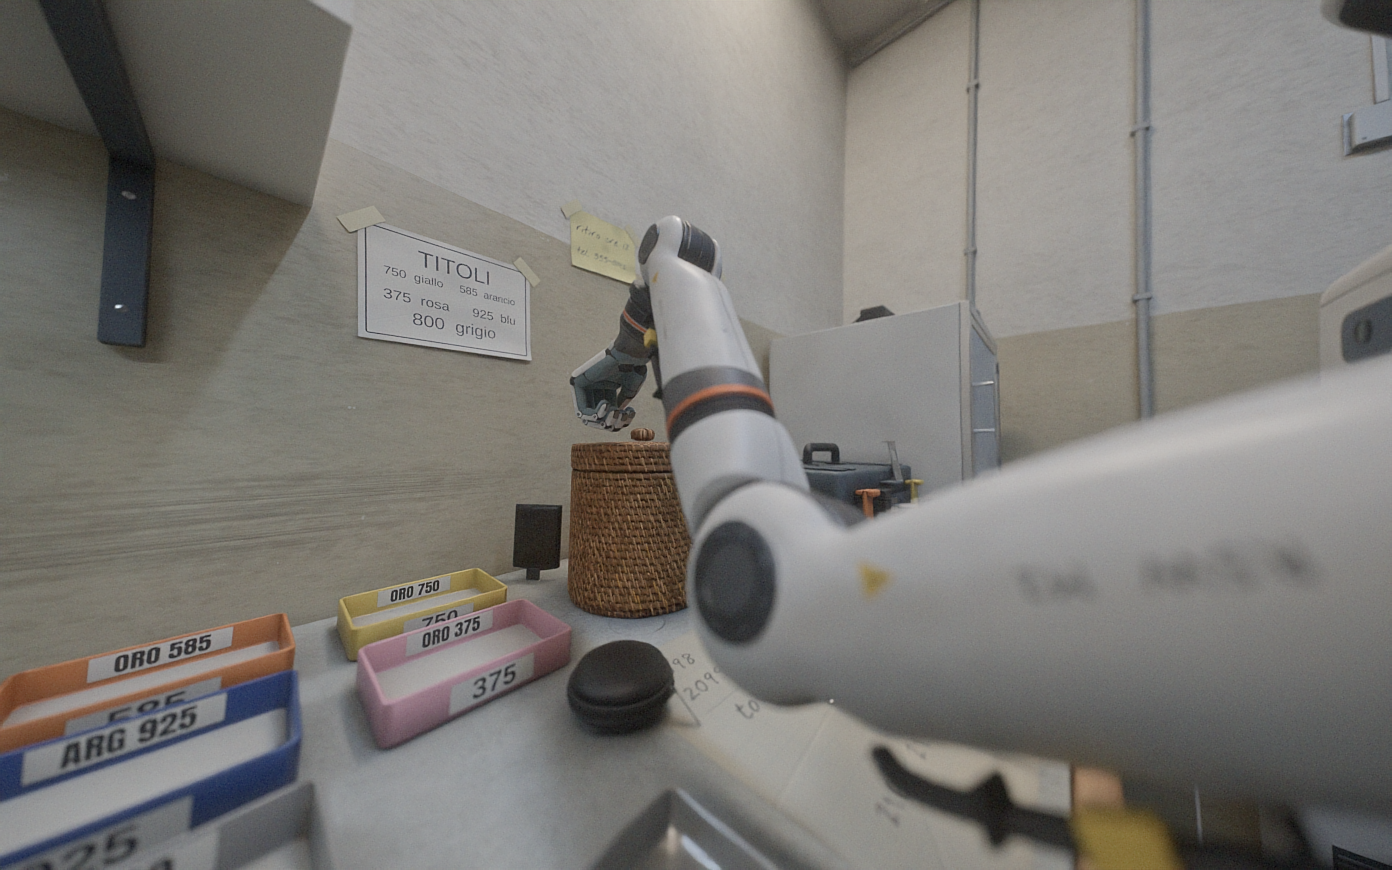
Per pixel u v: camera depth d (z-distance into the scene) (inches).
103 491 14.56
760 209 46.55
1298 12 38.46
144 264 14.80
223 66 11.66
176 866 7.08
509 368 24.51
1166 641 3.48
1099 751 3.96
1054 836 4.16
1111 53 46.26
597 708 10.51
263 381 17.23
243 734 10.90
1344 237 36.29
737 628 6.15
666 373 10.92
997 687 4.22
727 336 10.79
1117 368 44.39
